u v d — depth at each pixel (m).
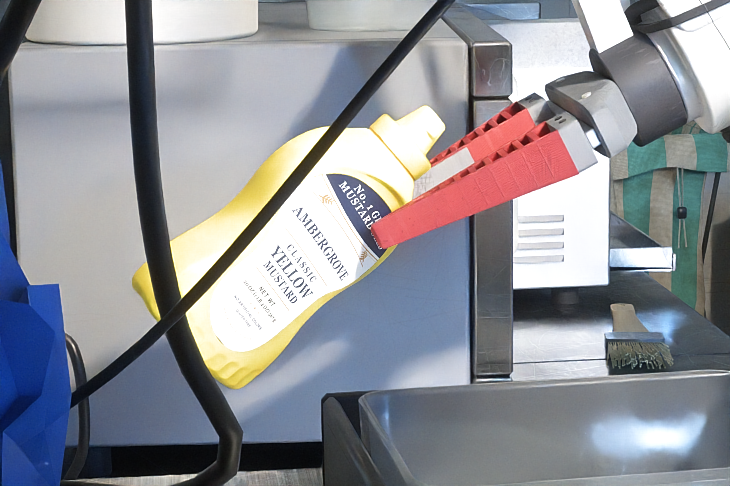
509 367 1.275
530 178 0.983
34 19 1.264
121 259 1.254
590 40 1.032
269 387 1.273
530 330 1.732
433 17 0.469
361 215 1.009
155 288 0.510
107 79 1.231
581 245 1.815
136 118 0.493
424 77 1.237
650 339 1.631
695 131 4.067
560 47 1.776
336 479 0.423
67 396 0.305
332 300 1.263
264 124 1.240
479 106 1.241
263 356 1.033
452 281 1.263
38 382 0.287
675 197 3.968
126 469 1.328
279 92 1.236
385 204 1.011
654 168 3.892
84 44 1.240
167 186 1.245
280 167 0.995
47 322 0.303
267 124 1.240
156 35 1.233
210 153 1.242
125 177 1.244
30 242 1.250
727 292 4.586
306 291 1.020
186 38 1.241
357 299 1.263
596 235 1.815
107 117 1.236
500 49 1.235
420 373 1.274
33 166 1.240
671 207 3.967
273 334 1.026
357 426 0.444
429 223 1.003
